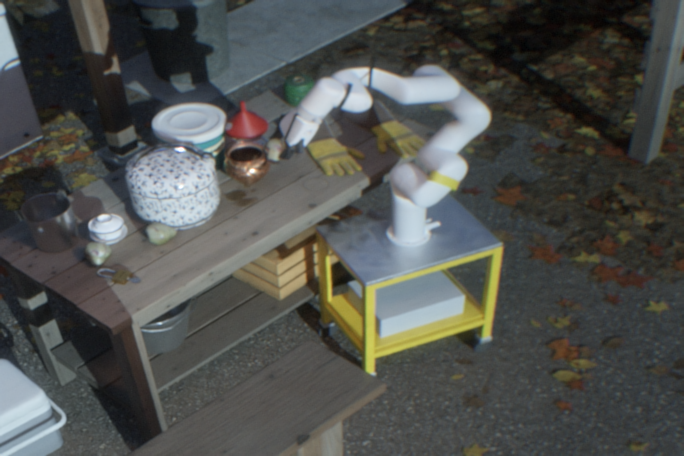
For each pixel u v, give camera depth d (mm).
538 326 3829
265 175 3430
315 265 3793
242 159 3422
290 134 3002
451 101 3009
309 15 5400
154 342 3652
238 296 3850
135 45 5465
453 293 3591
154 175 3179
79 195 3511
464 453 3530
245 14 5496
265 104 3682
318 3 5468
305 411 1650
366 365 3661
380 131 3462
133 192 3239
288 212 3298
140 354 3310
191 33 4859
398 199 3244
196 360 3686
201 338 3748
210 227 3309
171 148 3158
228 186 3422
